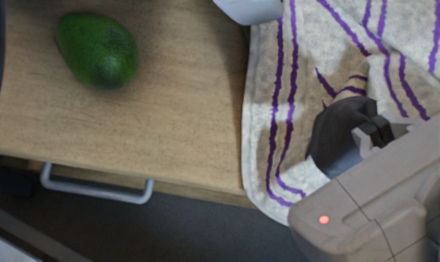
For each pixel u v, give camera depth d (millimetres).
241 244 1532
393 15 703
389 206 445
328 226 448
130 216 1547
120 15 733
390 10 706
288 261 1523
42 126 708
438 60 687
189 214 1547
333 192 472
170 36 728
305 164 643
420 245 436
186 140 704
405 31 694
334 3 729
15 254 871
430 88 666
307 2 729
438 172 430
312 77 696
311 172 659
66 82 718
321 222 454
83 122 709
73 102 713
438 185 431
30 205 1554
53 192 1560
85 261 1326
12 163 1383
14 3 736
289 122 690
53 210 1551
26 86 717
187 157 700
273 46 682
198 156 700
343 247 421
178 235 1537
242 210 1548
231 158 700
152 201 1554
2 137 706
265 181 678
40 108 712
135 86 716
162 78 718
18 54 724
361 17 701
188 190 1369
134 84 717
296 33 695
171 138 704
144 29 729
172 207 1550
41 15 733
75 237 1538
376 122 525
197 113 710
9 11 734
